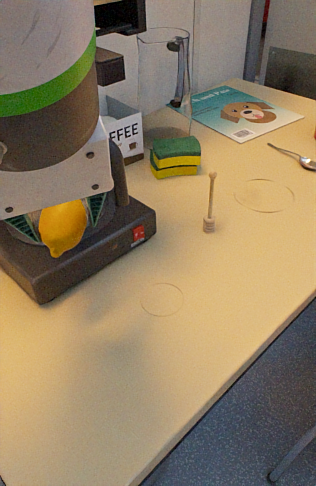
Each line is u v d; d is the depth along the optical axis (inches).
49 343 18.86
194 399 16.63
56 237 16.20
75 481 14.44
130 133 30.04
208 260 22.94
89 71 8.62
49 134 8.72
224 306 20.33
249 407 46.54
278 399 47.23
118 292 21.18
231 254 23.30
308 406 46.56
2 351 18.60
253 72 48.06
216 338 18.87
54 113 8.31
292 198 27.54
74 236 16.54
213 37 41.14
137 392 16.90
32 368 17.89
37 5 6.19
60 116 8.50
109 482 14.39
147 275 22.10
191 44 39.39
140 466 14.75
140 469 14.70
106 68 13.33
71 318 19.94
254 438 43.94
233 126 36.06
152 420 16.01
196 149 28.80
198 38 39.54
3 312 20.34
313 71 44.16
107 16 17.86
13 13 6.05
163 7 35.03
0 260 21.45
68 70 7.65
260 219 25.81
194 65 40.86
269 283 21.50
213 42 41.47
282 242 24.05
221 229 25.10
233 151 32.85
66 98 8.25
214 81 44.42
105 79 13.50
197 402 16.53
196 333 19.10
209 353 18.26
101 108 32.84
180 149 28.84
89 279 21.96
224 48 43.10
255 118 37.23
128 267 22.62
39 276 19.23
